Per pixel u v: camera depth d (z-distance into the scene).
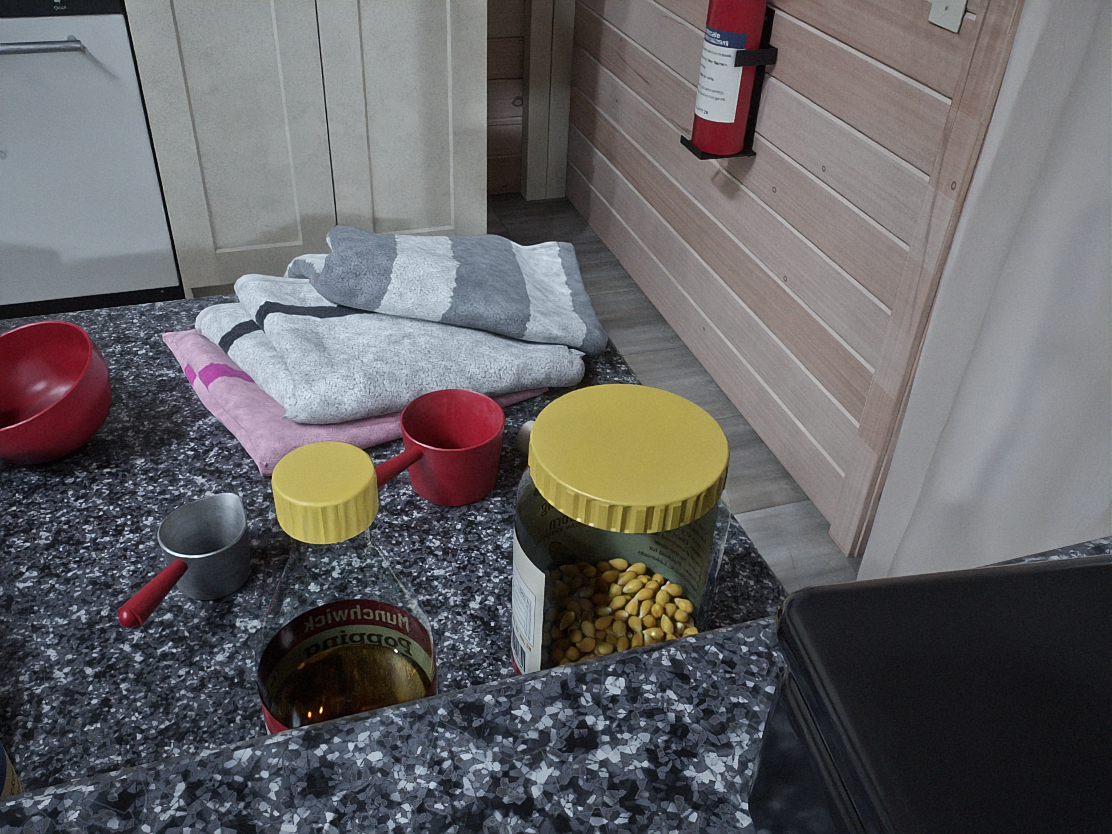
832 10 1.679
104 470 0.598
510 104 3.010
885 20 1.552
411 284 0.656
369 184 2.365
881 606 0.172
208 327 0.689
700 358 2.396
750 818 0.207
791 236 1.914
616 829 0.209
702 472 0.381
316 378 0.595
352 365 0.611
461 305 0.662
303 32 2.119
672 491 0.371
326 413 0.594
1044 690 0.158
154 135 2.144
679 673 0.243
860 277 1.720
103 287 2.327
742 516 1.957
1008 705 0.156
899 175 1.577
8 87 2.021
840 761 0.155
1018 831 0.138
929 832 0.138
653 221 2.539
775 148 1.927
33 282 2.268
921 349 1.593
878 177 1.629
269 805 0.210
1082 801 0.142
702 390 2.314
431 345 0.647
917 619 0.170
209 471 0.602
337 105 2.232
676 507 0.368
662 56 2.339
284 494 0.286
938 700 0.156
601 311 2.595
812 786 0.171
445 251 0.725
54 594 0.516
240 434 0.614
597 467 0.381
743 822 0.211
